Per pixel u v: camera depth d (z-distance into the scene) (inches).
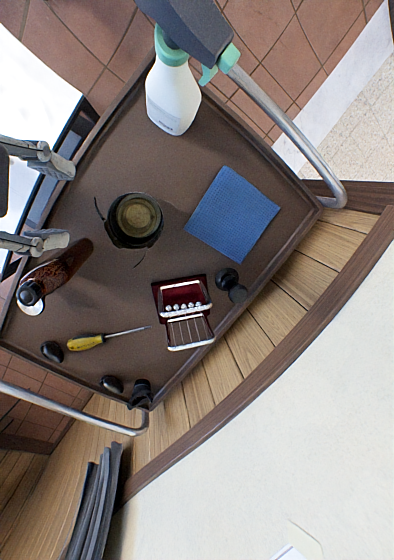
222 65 6.18
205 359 26.14
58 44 32.51
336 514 9.03
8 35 14.41
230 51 5.84
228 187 17.53
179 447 19.49
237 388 18.57
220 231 18.99
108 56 34.38
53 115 16.56
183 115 11.27
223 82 40.33
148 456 23.47
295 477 11.11
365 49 42.83
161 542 15.42
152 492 19.30
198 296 20.51
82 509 23.72
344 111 47.24
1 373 54.55
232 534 11.86
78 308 19.22
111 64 34.97
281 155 48.98
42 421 64.89
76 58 33.55
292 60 40.78
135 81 12.90
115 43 33.89
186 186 17.41
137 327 21.24
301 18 38.30
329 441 10.95
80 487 33.31
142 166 16.11
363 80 45.19
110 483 21.81
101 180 15.80
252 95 12.05
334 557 8.62
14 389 16.34
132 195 16.76
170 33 6.01
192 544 13.44
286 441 13.01
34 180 18.24
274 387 16.55
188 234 18.93
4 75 14.98
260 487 12.24
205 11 5.34
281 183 18.87
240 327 24.32
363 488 8.79
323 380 13.65
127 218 17.30
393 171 56.90
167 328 19.28
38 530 38.22
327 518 9.18
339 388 12.42
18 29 31.34
